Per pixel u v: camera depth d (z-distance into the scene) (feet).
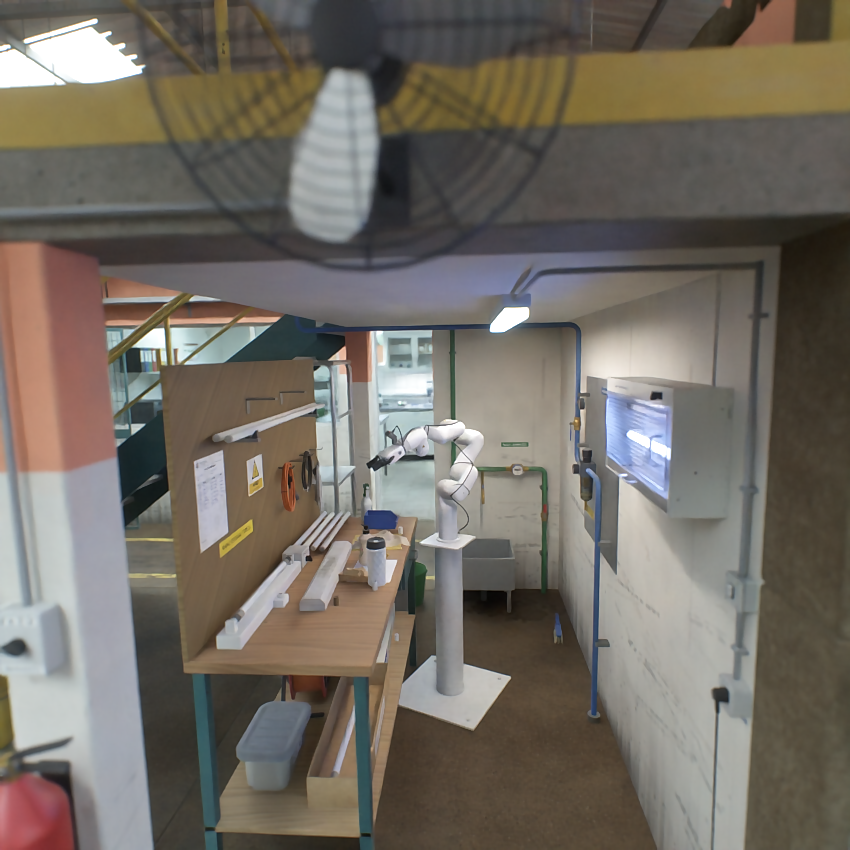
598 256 4.009
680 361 5.900
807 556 3.439
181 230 3.096
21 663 3.324
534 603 13.450
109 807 3.709
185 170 3.053
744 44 4.487
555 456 13.792
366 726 5.680
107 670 3.702
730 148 2.866
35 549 3.401
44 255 3.188
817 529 3.337
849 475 3.064
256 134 2.444
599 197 2.937
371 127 2.232
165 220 3.095
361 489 13.874
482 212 2.984
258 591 6.712
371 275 4.765
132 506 14.845
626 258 4.119
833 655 3.209
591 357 10.144
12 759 3.195
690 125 2.864
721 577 4.987
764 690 3.957
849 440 3.054
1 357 3.178
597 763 8.203
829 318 3.208
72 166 3.088
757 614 4.367
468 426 13.831
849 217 2.940
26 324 3.222
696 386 4.946
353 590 7.348
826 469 3.248
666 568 6.379
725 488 4.838
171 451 5.397
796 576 3.557
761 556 4.300
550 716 9.278
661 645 6.570
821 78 2.807
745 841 4.252
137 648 11.695
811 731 3.414
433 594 14.054
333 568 7.712
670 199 2.916
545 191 2.950
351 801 6.138
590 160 2.916
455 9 2.127
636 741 7.600
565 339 12.820
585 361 10.664
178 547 5.521
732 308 4.732
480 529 14.152
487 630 12.186
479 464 13.938
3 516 3.386
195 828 7.197
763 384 4.247
